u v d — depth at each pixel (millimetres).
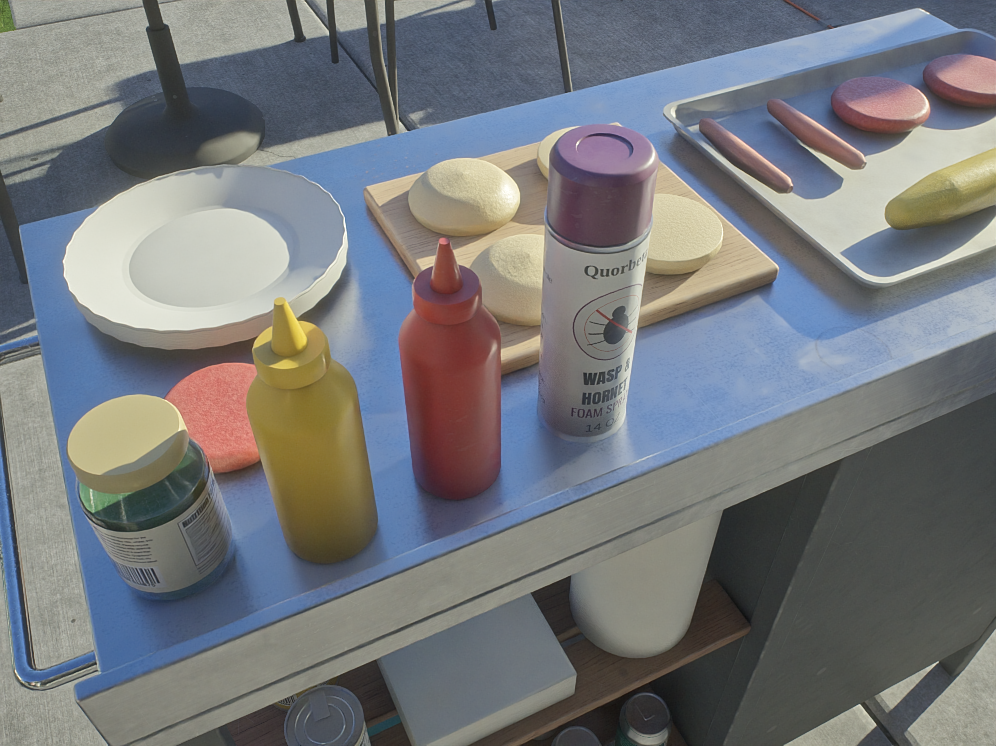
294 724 773
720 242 755
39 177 2470
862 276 747
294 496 524
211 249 776
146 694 471
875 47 1091
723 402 676
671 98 1002
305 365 468
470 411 549
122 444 488
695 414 667
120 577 549
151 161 2436
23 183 2449
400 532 593
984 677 1455
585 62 2954
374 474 627
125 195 808
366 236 821
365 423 660
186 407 648
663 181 853
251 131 2550
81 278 731
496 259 721
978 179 803
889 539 896
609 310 560
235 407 648
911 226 795
